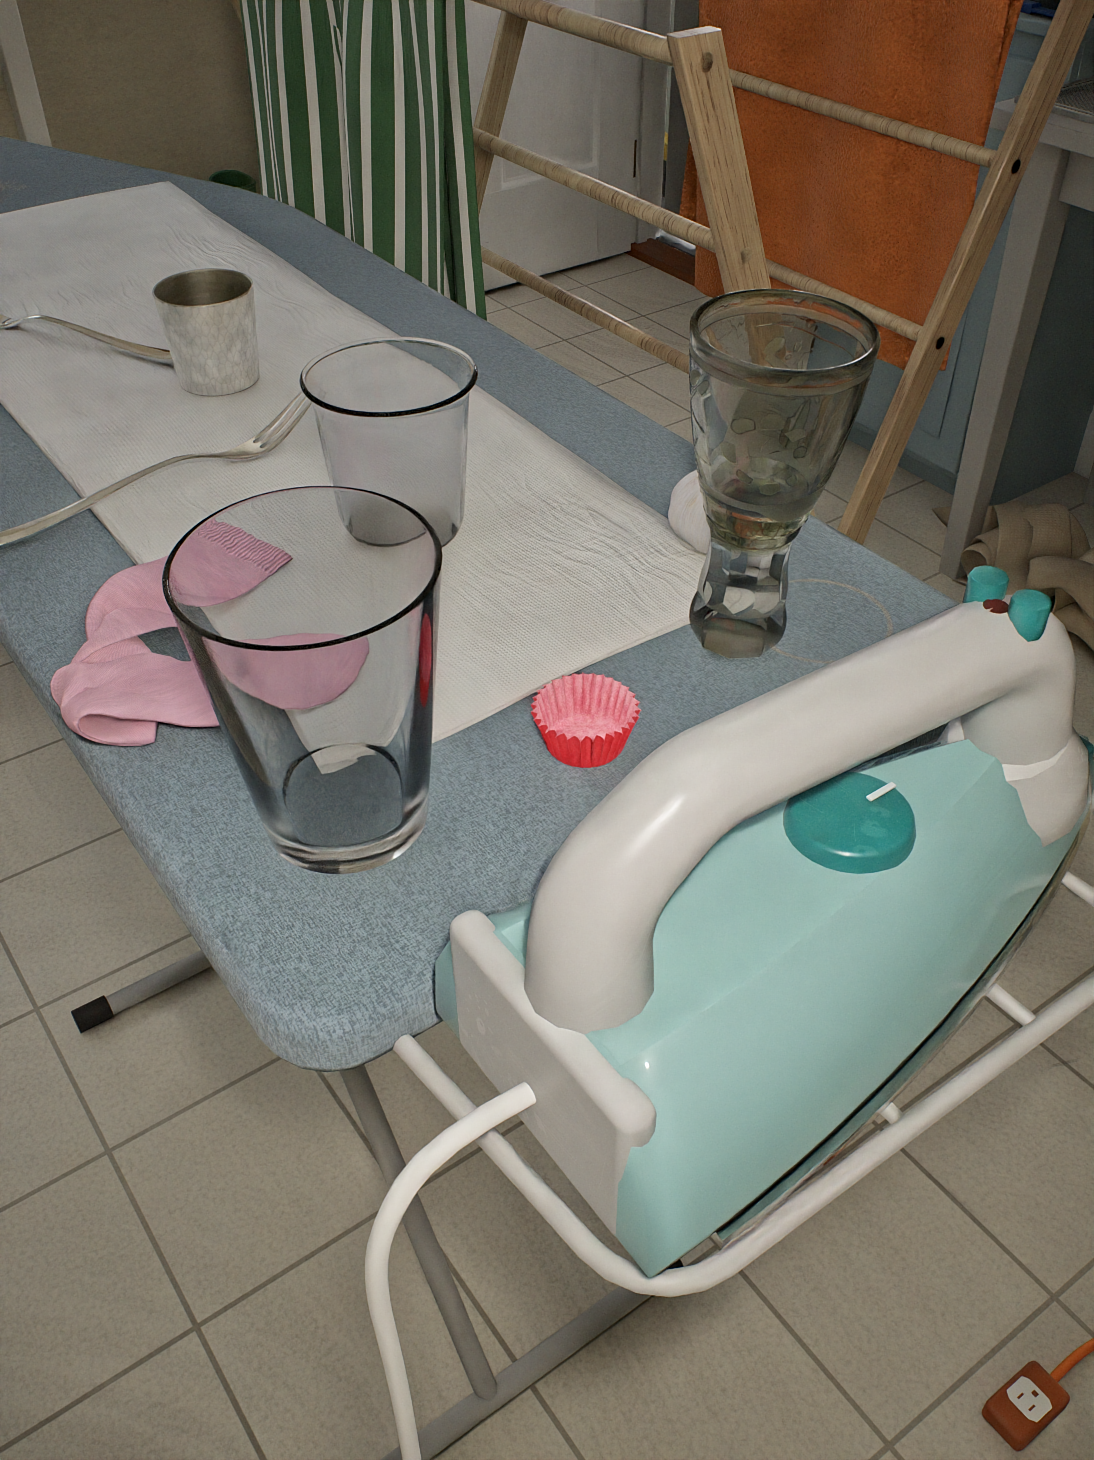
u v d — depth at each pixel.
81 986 1.533
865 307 1.099
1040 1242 1.281
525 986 0.360
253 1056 1.456
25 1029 1.486
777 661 0.568
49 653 0.577
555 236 3.139
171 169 2.774
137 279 0.903
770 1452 1.136
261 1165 1.352
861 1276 1.256
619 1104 0.334
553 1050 0.351
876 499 1.121
